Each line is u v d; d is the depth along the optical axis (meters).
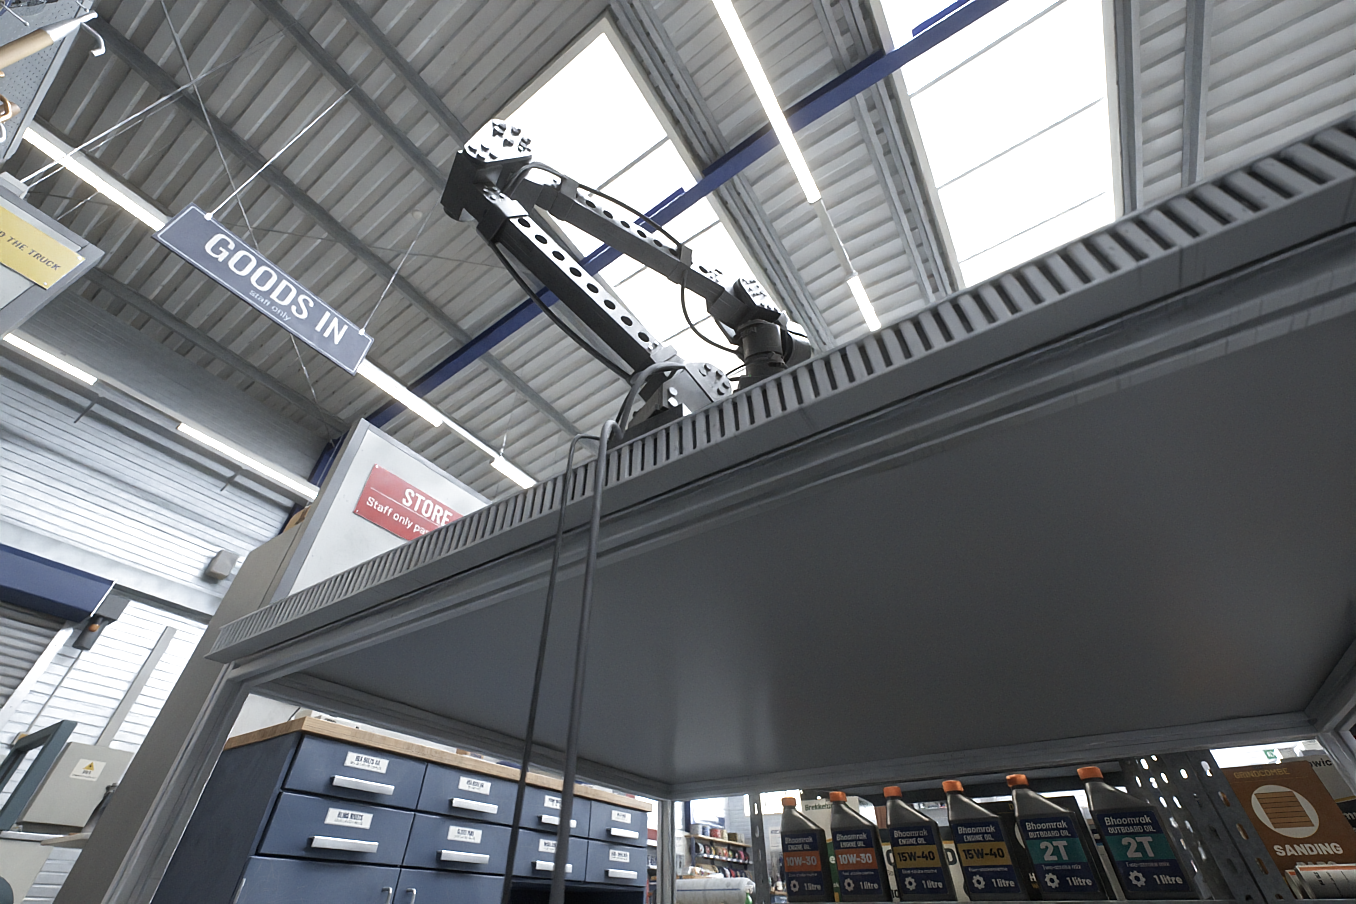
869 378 0.364
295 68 5.048
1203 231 0.292
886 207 6.236
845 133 5.668
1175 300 0.322
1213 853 0.996
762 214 6.294
